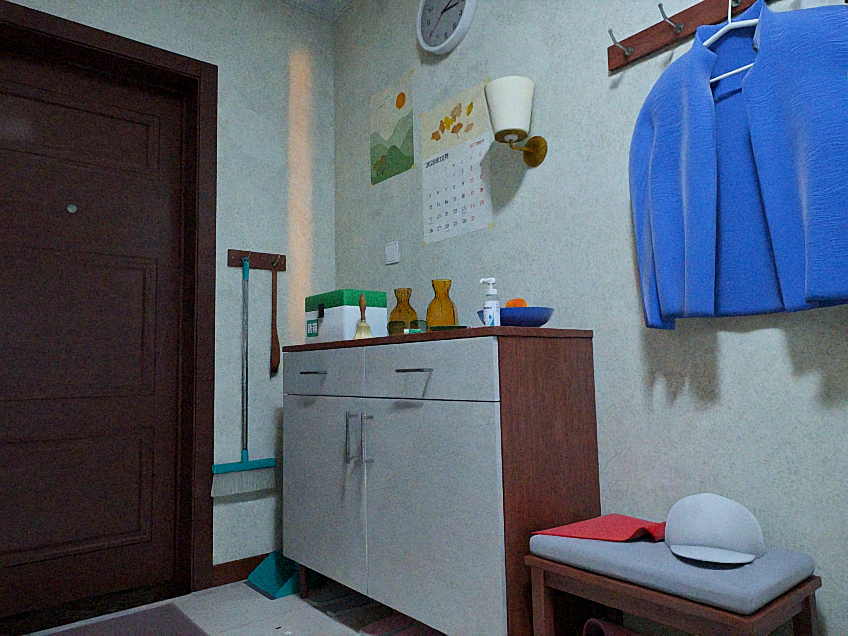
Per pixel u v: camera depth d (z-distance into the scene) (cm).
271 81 269.6
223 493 235.3
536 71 192.2
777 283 132.4
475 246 210.2
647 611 117.6
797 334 131.4
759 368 137.1
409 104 243.1
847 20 119.1
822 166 118.3
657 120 147.8
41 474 216.0
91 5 224.8
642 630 156.2
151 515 238.0
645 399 158.3
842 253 115.6
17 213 218.7
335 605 207.8
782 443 132.7
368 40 268.8
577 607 155.0
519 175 195.9
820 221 117.7
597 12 175.2
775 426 134.0
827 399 126.5
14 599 208.3
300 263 270.9
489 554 142.1
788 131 126.4
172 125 256.9
